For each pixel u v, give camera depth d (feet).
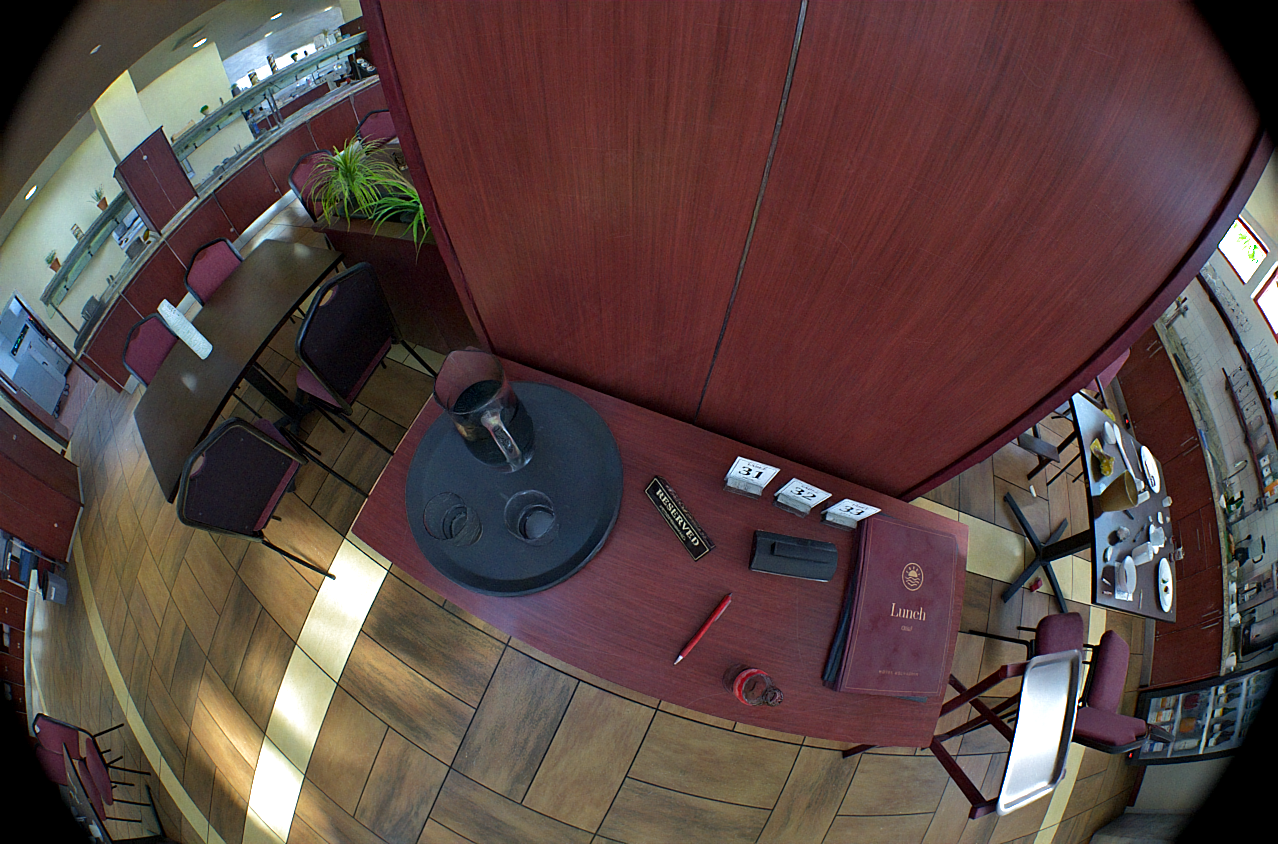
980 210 0.783
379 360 4.565
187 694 2.570
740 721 1.534
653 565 1.958
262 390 4.515
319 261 4.070
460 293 2.259
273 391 4.746
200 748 2.073
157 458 2.485
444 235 1.840
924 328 1.237
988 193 0.727
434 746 3.327
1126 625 3.101
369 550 4.580
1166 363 3.977
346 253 4.446
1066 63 0.275
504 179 1.435
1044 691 1.519
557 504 2.100
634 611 1.835
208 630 3.389
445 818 2.772
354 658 3.779
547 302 2.067
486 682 3.861
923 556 1.841
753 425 2.294
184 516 1.921
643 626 1.797
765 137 0.954
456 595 1.829
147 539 3.840
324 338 3.158
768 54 0.731
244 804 1.826
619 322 1.986
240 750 2.438
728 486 2.097
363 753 3.076
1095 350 0.805
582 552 1.946
